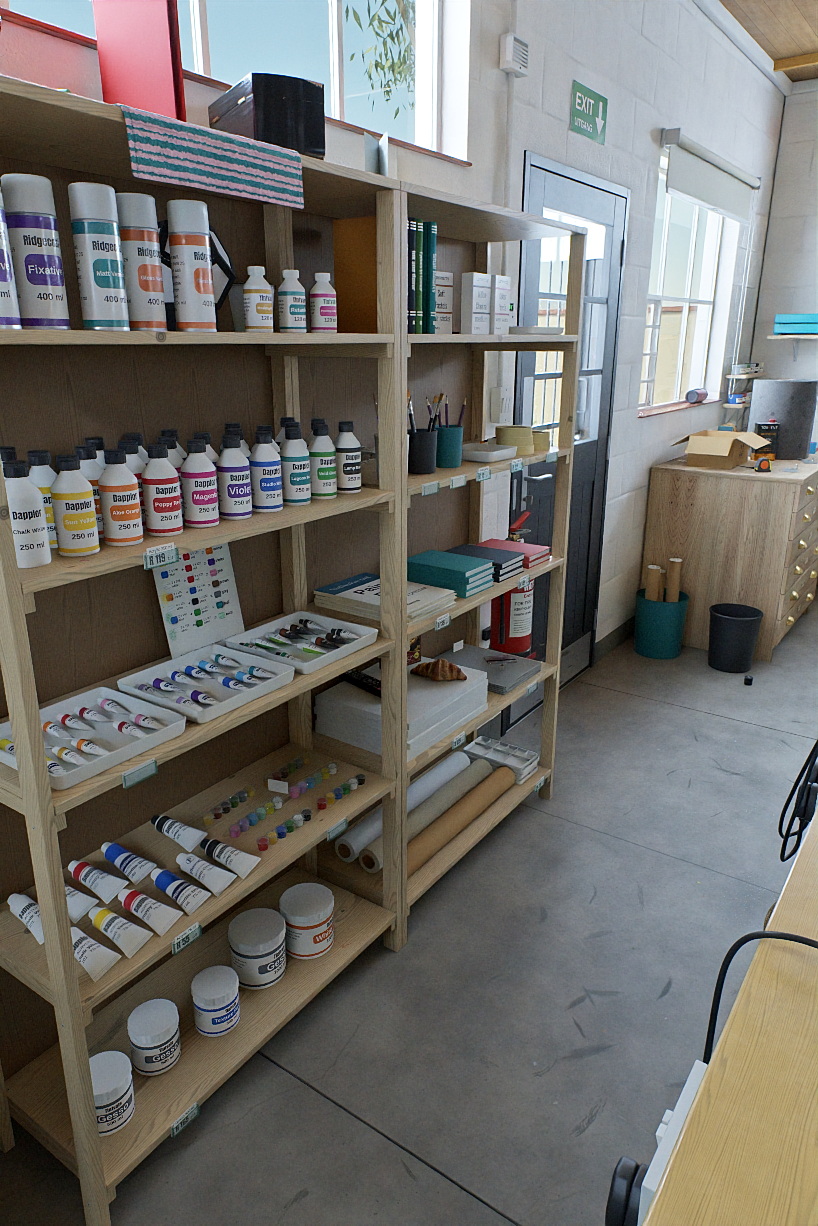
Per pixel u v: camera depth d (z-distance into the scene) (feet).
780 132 16.405
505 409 9.041
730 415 17.146
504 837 8.626
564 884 7.889
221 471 4.799
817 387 14.045
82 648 5.267
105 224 3.920
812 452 15.851
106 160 4.429
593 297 10.755
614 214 10.782
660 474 13.528
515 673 8.358
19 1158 5.302
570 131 9.413
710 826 8.832
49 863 4.009
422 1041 6.141
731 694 12.096
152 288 4.263
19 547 3.807
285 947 6.236
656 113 11.301
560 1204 5.012
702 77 12.425
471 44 7.627
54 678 5.141
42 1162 5.275
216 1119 5.544
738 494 12.909
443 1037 6.176
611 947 7.082
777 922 2.746
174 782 6.119
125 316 4.097
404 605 6.166
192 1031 5.740
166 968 6.308
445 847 7.785
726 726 11.100
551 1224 4.902
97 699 4.997
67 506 3.968
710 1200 1.872
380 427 5.743
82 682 5.312
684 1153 1.976
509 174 8.380
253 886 5.302
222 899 5.140
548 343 7.911
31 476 4.114
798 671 12.934
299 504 5.290
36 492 3.811
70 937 4.191
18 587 3.623
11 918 4.986
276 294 5.977
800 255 16.600
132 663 5.609
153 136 3.746
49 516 4.160
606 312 11.148
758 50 13.814
